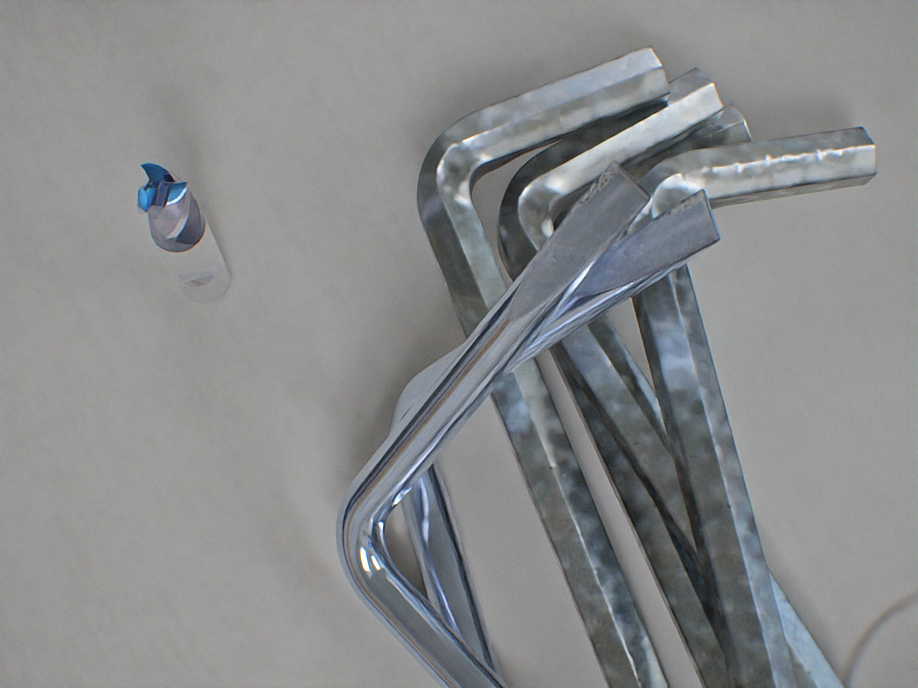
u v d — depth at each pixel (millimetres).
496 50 525
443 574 486
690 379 466
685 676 490
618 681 475
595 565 475
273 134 521
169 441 504
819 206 514
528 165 492
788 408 504
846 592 494
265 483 502
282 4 529
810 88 521
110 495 502
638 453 477
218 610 495
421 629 473
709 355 471
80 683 492
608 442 491
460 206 483
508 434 481
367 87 523
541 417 479
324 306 511
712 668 478
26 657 494
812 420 503
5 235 517
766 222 514
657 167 481
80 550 499
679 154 483
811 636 471
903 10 525
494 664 483
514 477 501
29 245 516
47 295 513
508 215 488
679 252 416
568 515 476
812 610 493
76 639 494
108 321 511
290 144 520
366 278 512
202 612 495
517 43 525
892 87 521
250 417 505
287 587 496
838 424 502
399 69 524
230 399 506
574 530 476
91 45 527
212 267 490
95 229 516
